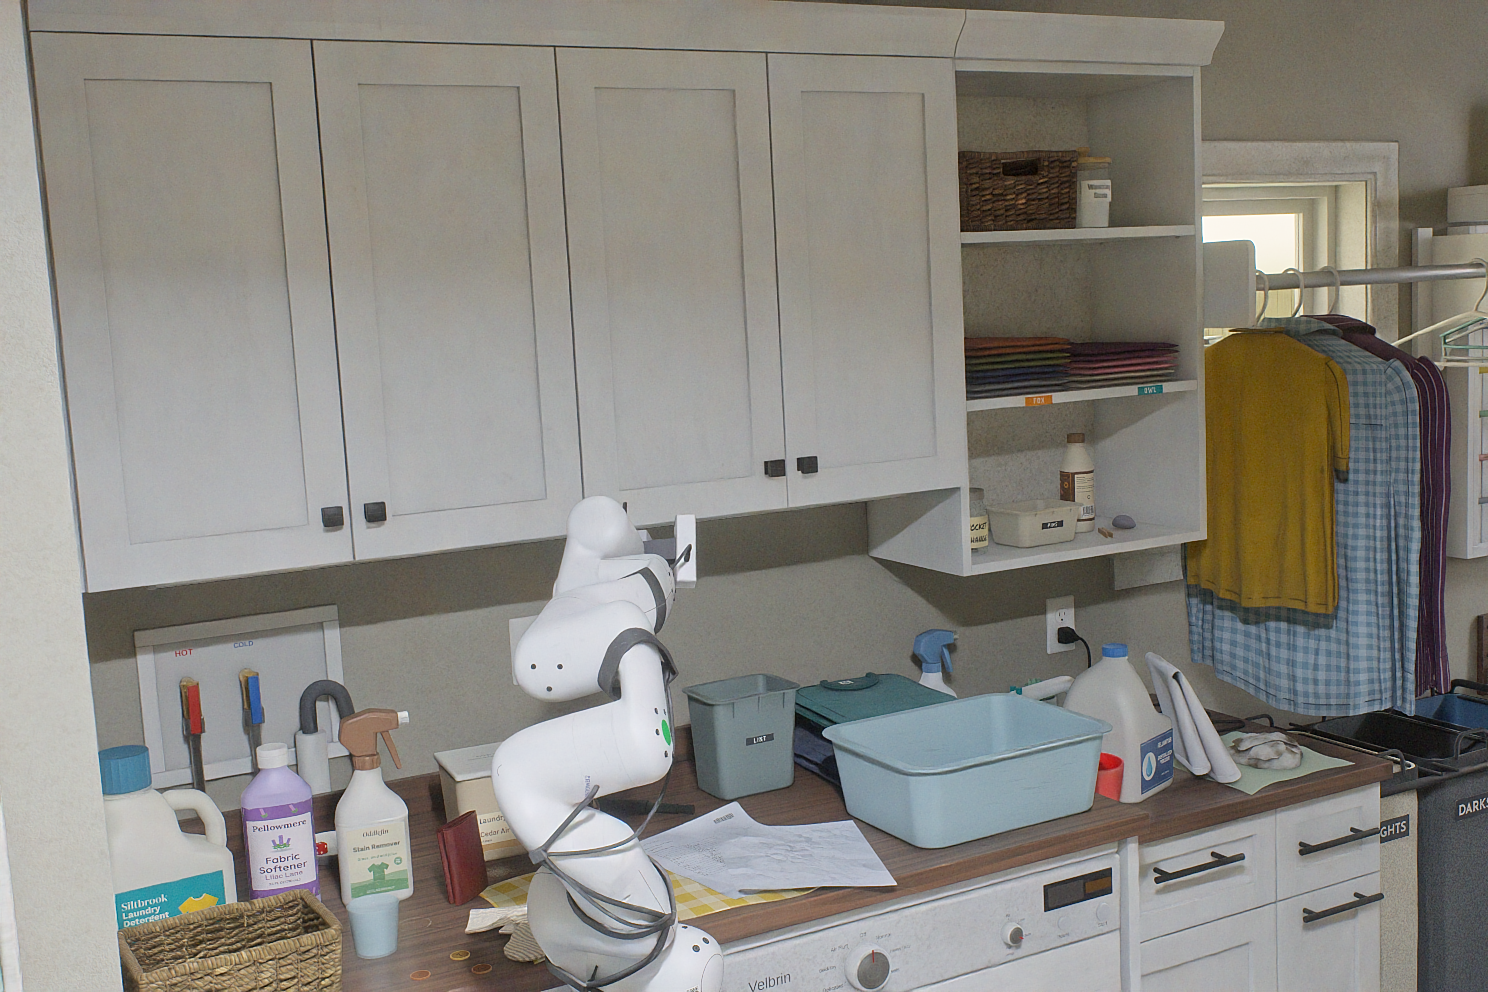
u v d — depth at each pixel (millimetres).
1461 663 3852
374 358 2220
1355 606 2885
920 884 2196
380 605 2591
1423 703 3640
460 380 2289
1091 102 3147
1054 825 2349
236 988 1812
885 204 2598
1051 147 3128
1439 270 3135
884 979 2174
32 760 1295
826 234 2551
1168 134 2968
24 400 1268
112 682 2408
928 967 2238
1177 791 2736
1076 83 2915
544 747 1511
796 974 2136
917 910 2222
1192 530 3010
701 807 2516
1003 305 3107
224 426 2141
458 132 2256
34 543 1281
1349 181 3534
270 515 2180
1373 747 3307
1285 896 2778
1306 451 2838
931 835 2263
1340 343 2874
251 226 2135
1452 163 3684
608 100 2357
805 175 2524
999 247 3091
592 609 1592
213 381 2130
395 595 2602
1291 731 3441
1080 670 3295
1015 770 2308
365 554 2238
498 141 2284
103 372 2057
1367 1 3512
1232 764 2735
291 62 2133
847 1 2899
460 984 1900
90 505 2064
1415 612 2795
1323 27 3457
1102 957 2398
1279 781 2762
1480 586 3860
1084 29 2704
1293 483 2878
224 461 2145
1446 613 3811
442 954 1992
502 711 2706
